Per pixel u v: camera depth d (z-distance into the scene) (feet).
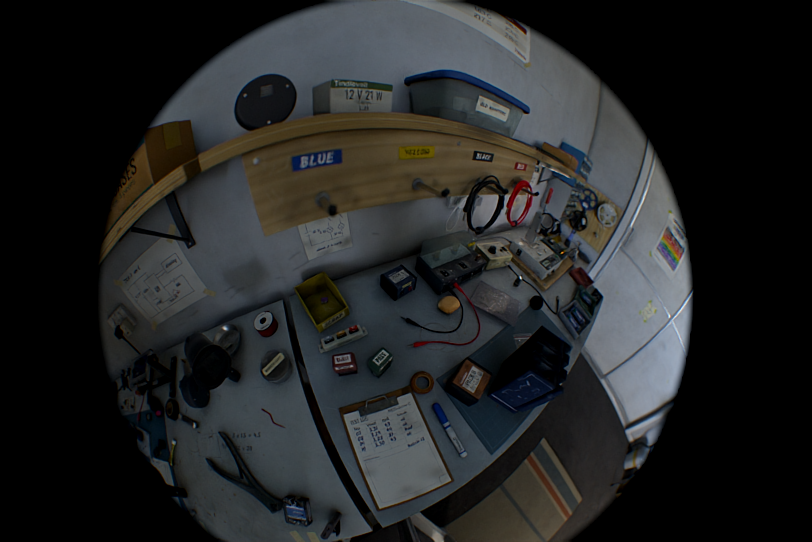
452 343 1.476
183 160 0.390
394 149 0.654
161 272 0.780
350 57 0.570
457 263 1.828
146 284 0.695
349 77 0.695
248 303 1.547
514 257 2.213
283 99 0.449
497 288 1.910
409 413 1.129
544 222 1.904
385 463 0.911
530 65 0.704
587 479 1.745
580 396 3.497
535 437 3.036
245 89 0.298
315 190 0.638
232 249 1.145
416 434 1.040
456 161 0.814
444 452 0.970
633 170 1.325
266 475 0.735
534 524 1.438
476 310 1.710
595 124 1.618
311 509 0.647
